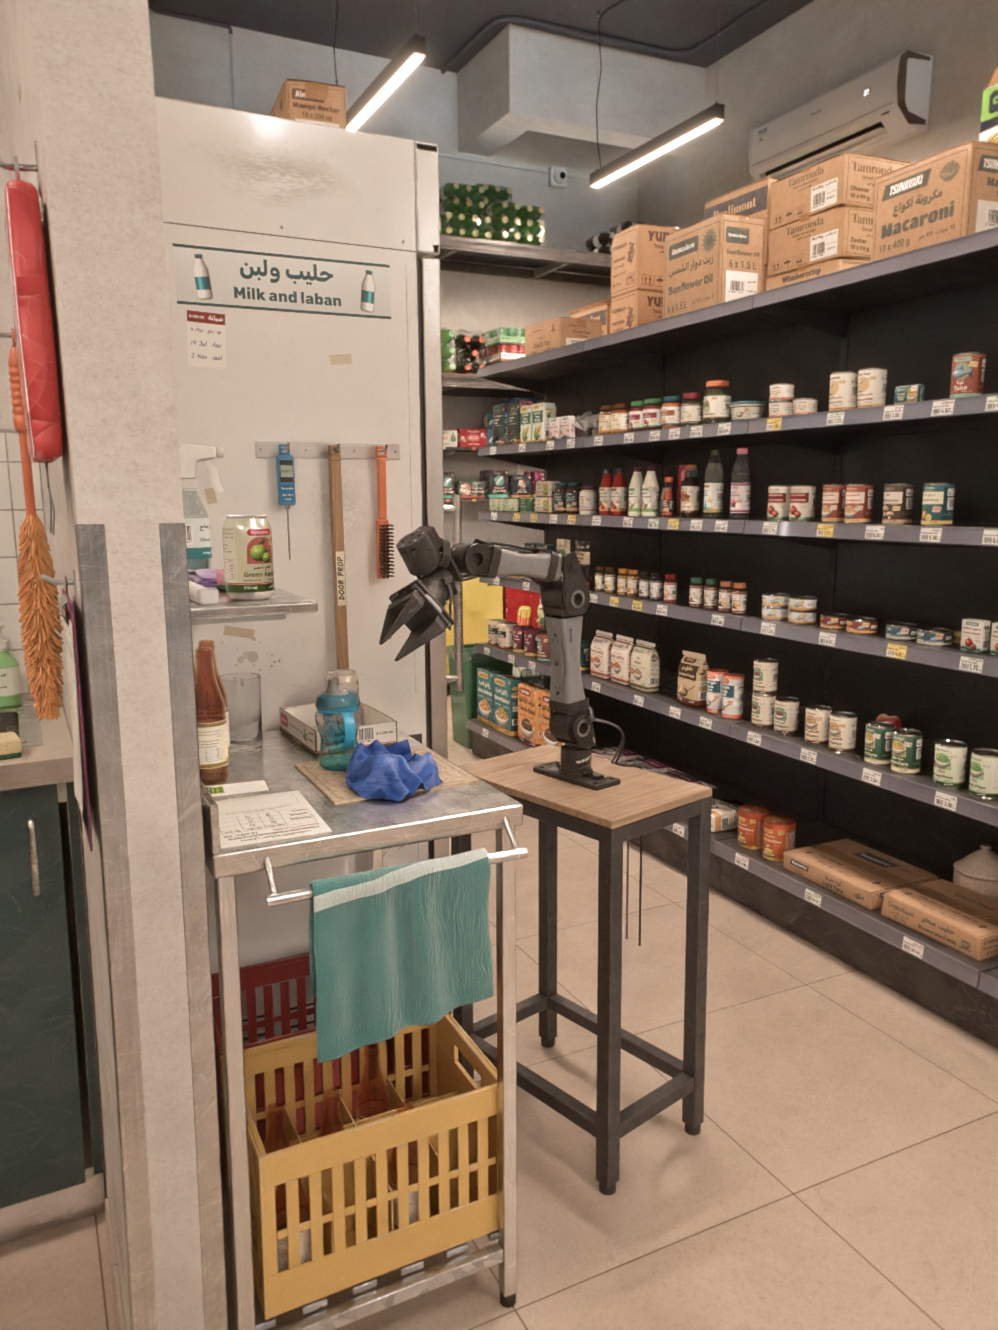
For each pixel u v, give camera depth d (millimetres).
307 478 1994
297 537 2002
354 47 6267
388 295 2013
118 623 1207
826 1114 2150
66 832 1872
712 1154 2021
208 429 1895
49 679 1515
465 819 1475
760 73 6154
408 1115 1540
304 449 1979
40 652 1503
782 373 3459
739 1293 1680
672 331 3493
